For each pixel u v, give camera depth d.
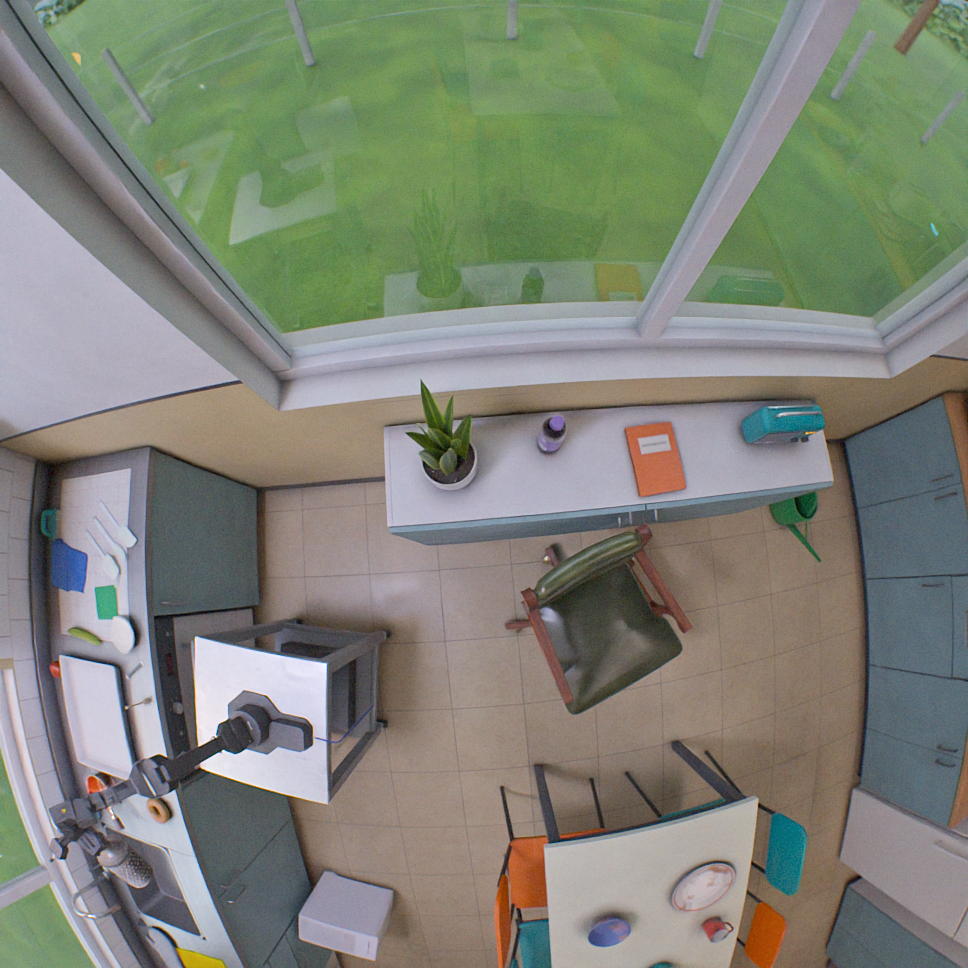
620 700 1.880
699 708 1.859
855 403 1.421
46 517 1.151
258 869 1.222
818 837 1.627
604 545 1.223
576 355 1.147
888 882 1.049
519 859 1.320
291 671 1.162
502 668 1.920
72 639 1.067
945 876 0.701
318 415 1.188
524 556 2.025
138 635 1.082
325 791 1.081
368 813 1.755
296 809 1.746
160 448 1.266
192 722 1.238
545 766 1.816
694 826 1.088
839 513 2.048
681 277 0.828
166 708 1.118
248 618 1.818
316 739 1.118
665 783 1.778
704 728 1.835
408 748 1.837
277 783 1.081
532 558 2.023
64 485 1.183
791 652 1.900
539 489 1.277
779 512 1.974
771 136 0.442
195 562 1.426
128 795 0.624
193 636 1.381
